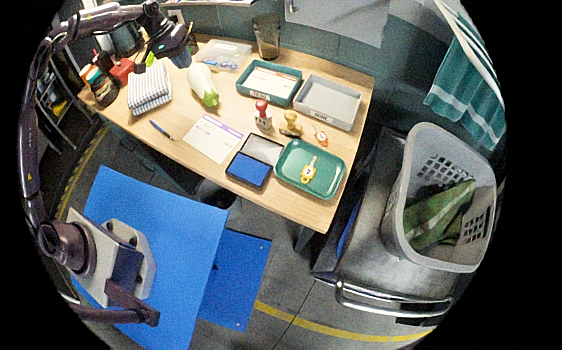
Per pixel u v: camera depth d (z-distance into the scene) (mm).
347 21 484
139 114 663
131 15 327
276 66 668
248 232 1308
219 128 598
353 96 608
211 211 540
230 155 557
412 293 453
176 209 548
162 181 1522
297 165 524
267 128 576
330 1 459
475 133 397
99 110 711
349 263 549
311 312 1023
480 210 407
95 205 564
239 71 709
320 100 613
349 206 1178
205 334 976
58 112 1502
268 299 1092
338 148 541
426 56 478
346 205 1183
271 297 1097
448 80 367
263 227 1316
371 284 504
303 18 544
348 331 913
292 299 1080
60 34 164
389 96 692
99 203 567
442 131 462
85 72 732
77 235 294
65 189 1547
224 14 741
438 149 500
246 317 1029
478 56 233
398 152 702
